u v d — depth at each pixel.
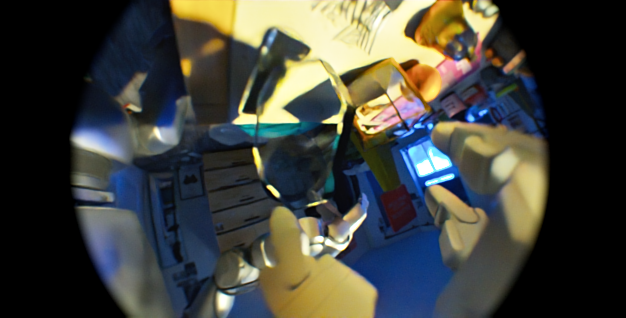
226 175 1.452
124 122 0.143
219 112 0.169
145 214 1.111
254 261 0.188
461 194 1.828
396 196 0.840
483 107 0.431
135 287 0.093
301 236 0.058
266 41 0.110
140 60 0.464
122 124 0.139
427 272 1.346
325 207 0.293
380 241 2.536
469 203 1.730
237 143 1.530
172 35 0.294
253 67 0.131
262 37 0.105
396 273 1.605
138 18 0.328
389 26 0.126
